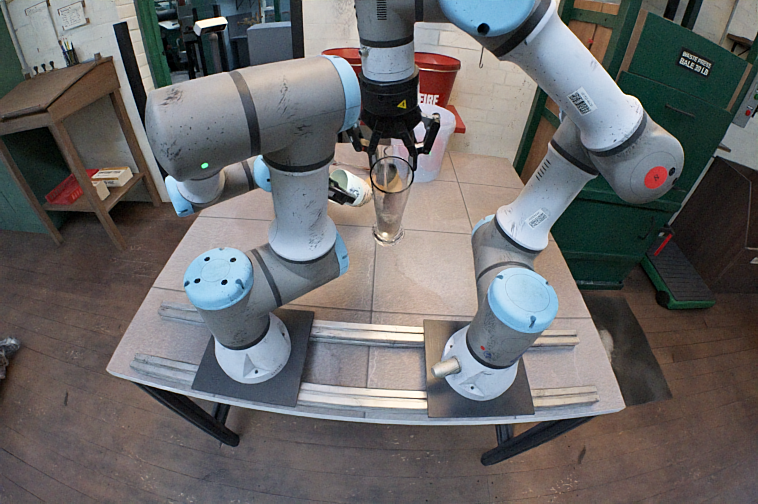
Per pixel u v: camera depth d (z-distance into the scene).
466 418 0.454
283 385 0.452
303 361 0.485
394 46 0.293
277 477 0.907
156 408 1.029
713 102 0.794
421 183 0.959
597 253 1.352
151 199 1.951
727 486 0.705
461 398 0.446
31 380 0.987
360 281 0.662
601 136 0.213
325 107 0.240
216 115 0.193
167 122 0.176
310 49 1.342
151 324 0.548
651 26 0.683
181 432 0.978
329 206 0.853
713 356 1.197
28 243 1.652
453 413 0.428
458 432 1.049
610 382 0.485
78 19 1.114
